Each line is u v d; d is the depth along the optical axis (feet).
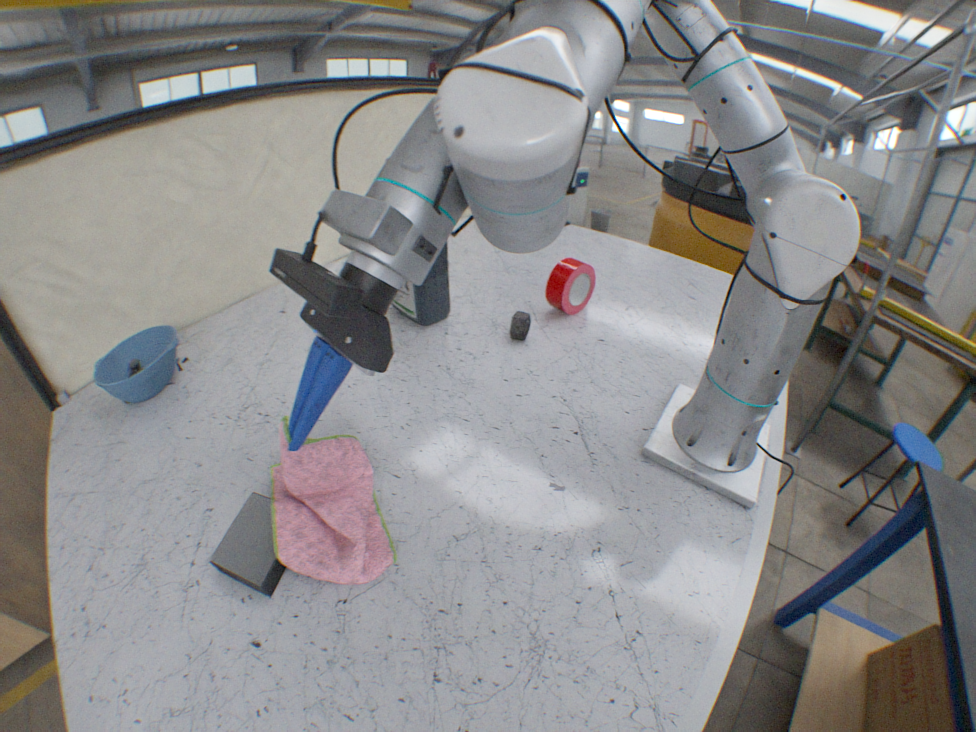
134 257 2.167
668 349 2.607
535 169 0.702
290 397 2.120
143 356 2.239
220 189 2.576
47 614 1.961
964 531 1.194
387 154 3.817
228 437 1.826
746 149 1.138
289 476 1.371
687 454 1.738
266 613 1.112
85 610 0.871
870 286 5.025
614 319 2.927
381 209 0.965
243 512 1.363
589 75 0.687
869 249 8.720
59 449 1.536
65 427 1.700
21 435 1.705
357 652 1.052
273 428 1.909
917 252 14.544
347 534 1.325
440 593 1.269
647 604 1.206
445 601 1.244
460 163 0.749
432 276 2.549
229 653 0.946
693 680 0.932
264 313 2.970
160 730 0.637
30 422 1.766
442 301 2.716
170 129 1.957
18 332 1.468
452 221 1.178
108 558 1.098
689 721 0.817
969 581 0.953
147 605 0.994
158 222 2.235
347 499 1.478
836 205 0.856
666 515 1.531
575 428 1.980
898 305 3.995
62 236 1.587
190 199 2.387
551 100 0.622
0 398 1.508
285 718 0.805
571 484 1.691
